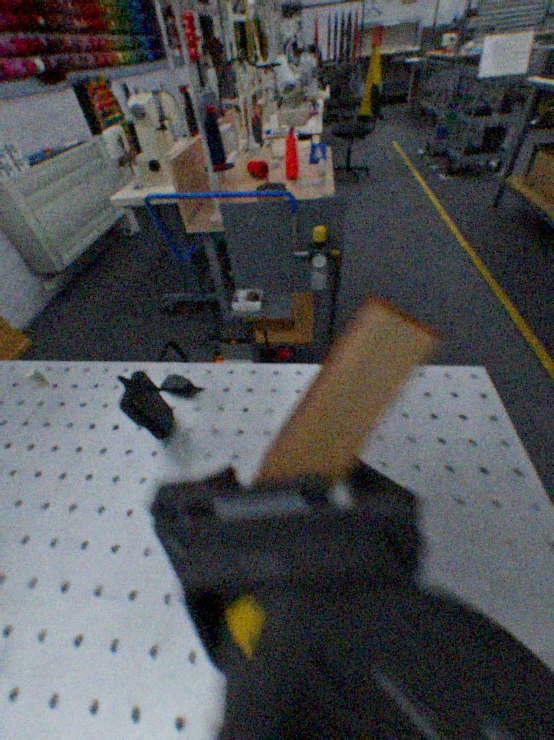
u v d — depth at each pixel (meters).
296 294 1.679
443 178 3.551
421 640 0.054
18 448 0.598
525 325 1.760
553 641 0.352
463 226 2.679
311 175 1.406
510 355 1.616
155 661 0.369
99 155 2.601
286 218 0.874
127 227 3.316
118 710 0.344
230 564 0.119
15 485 0.544
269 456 0.185
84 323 2.155
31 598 0.425
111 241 3.063
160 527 0.152
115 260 2.808
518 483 0.474
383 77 7.436
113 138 1.453
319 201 0.833
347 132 3.397
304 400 0.186
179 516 0.151
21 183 1.926
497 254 2.315
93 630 0.395
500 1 6.431
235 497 0.144
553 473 1.186
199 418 0.610
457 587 0.393
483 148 3.507
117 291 2.421
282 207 0.854
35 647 0.388
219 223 1.109
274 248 0.940
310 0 6.698
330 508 0.130
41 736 0.336
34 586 0.445
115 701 0.349
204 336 1.943
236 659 0.100
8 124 2.043
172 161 0.991
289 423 0.190
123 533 0.473
